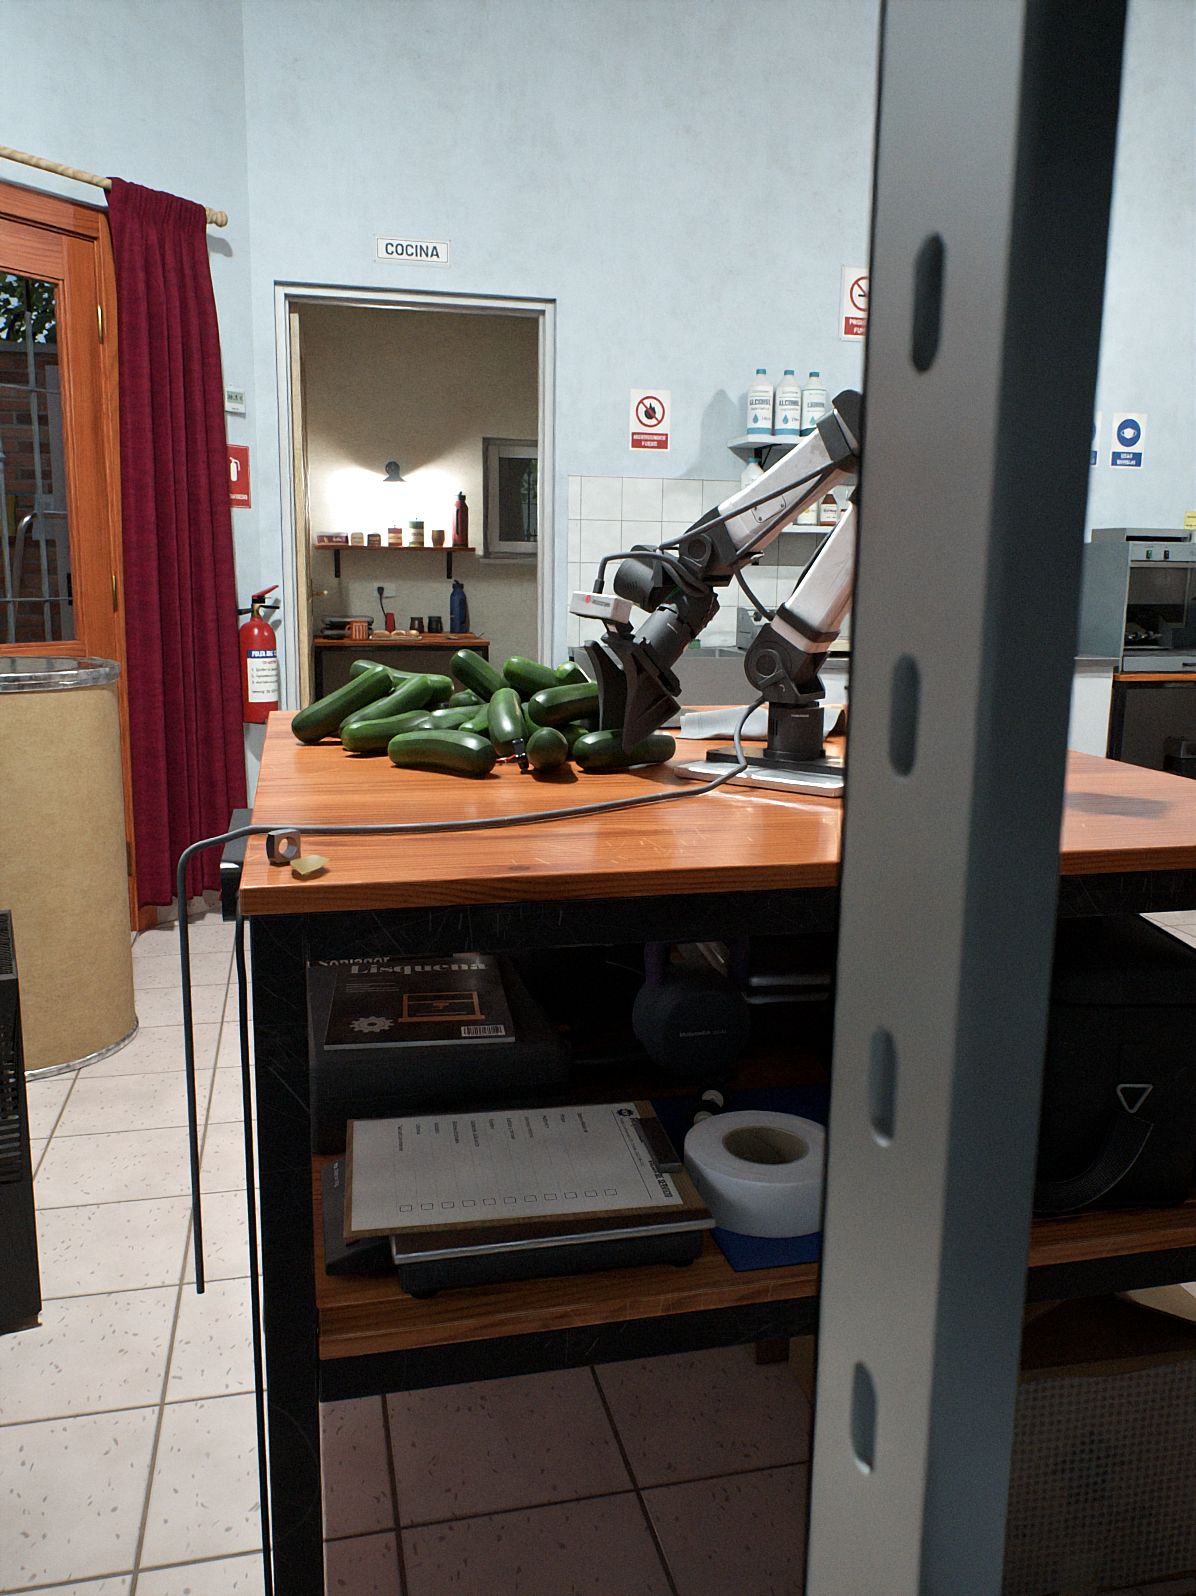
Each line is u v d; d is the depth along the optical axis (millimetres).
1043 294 171
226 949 3753
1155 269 4787
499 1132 1225
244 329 4046
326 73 3994
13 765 2674
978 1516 206
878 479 165
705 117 4295
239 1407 1724
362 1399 1744
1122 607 4386
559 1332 1036
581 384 4354
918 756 156
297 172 4025
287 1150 954
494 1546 1487
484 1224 1056
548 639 4521
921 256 153
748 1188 1132
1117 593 4411
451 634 6866
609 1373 1808
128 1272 2047
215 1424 1690
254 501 4157
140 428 3613
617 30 4178
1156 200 4738
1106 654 4480
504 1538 1499
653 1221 1070
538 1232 1050
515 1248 1035
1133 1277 1168
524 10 4099
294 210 4043
